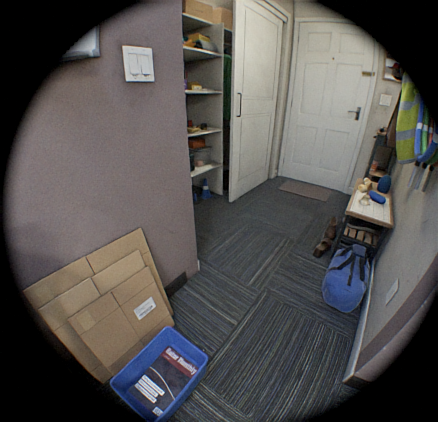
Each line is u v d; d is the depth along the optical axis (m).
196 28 1.719
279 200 2.347
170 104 0.794
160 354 0.884
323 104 2.308
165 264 1.085
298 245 1.640
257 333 1.009
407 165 1.259
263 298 1.200
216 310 1.126
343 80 2.067
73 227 0.636
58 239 0.603
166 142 0.842
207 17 1.624
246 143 2.130
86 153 0.600
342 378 0.786
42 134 0.479
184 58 1.776
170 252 1.088
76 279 0.672
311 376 0.813
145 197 0.846
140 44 0.606
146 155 0.785
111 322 0.767
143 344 0.891
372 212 1.244
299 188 2.651
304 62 2.226
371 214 1.221
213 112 2.031
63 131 0.524
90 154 0.612
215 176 2.383
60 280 0.627
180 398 0.663
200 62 1.871
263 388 0.780
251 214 2.059
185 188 1.025
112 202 0.730
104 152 0.648
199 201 2.269
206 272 1.375
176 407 0.668
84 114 0.555
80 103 0.535
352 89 2.051
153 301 0.925
